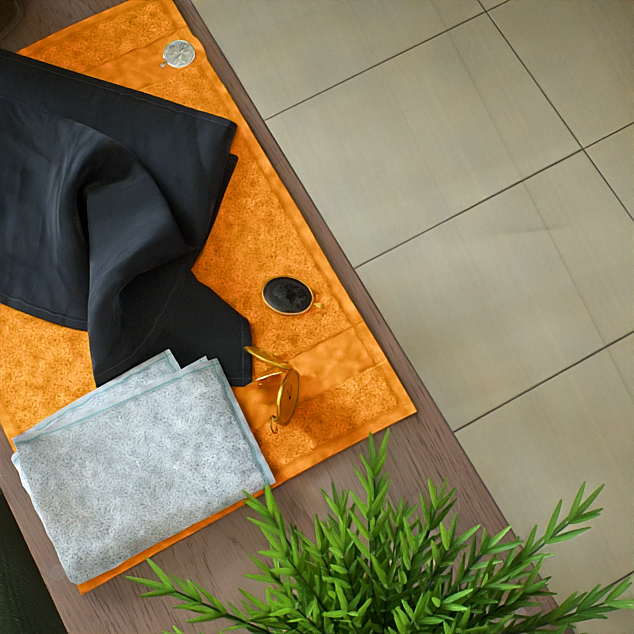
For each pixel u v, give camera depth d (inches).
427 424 31.15
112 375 31.03
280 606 21.50
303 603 21.75
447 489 30.55
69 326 31.88
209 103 34.30
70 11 35.59
